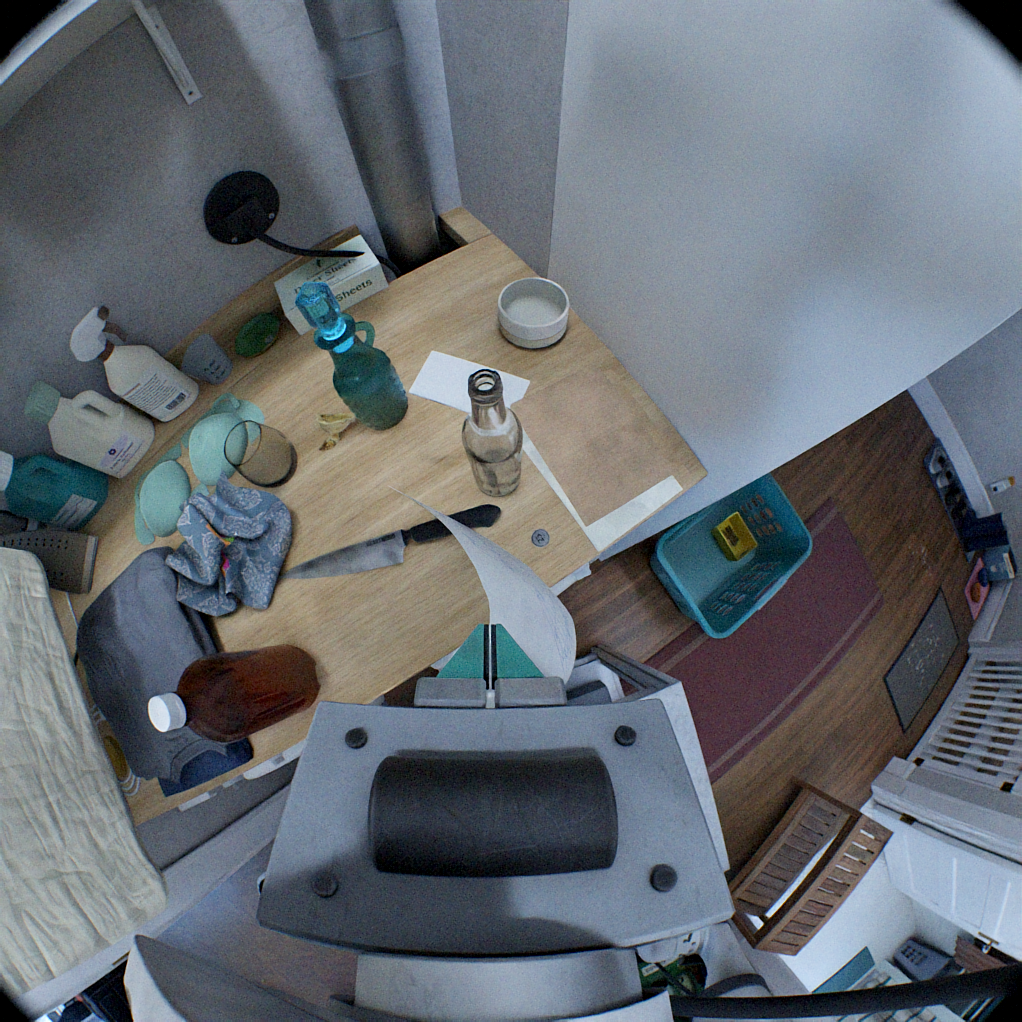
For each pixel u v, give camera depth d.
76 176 0.165
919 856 0.783
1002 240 0.066
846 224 0.166
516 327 0.522
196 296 0.480
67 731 0.220
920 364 0.178
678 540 1.415
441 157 0.521
